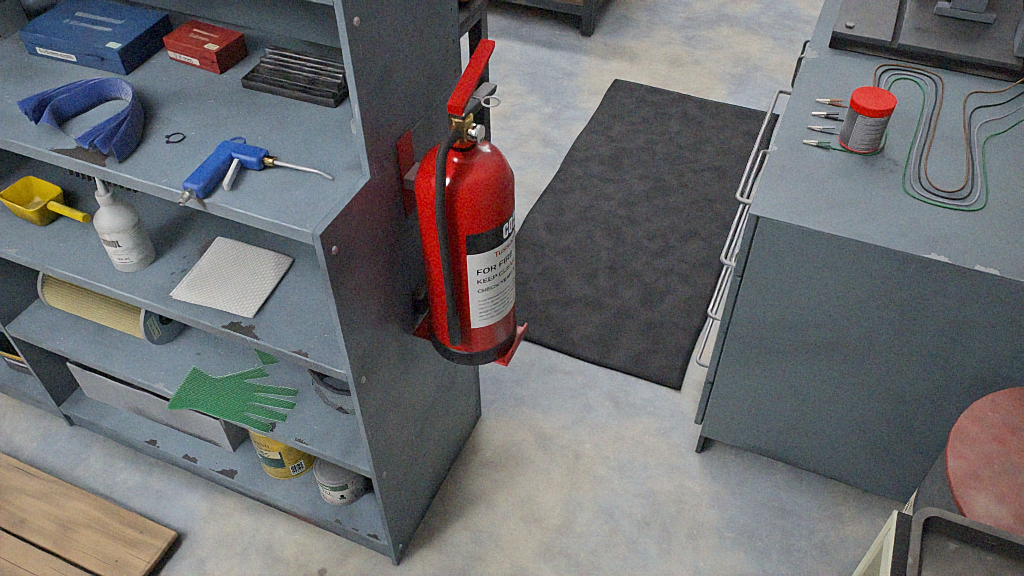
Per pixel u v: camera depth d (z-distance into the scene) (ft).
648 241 7.893
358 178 3.719
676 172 8.631
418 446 5.366
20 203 5.053
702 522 5.859
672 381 6.716
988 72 5.484
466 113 3.635
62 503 5.861
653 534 5.799
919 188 4.710
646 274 7.581
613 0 11.340
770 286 4.873
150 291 4.573
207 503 6.009
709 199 8.318
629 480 6.102
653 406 6.567
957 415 4.957
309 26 4.517
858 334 4.847
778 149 4.983
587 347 6.978
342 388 5.243
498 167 3.780
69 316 5.705
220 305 4.449
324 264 3.582
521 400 6.623
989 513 3.757
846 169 4.840
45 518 5.781
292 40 4.589
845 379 5.130
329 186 3.681
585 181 8.543
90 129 3.829
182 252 4.792
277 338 4.322
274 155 3.847
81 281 4.674
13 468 6.067
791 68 10.065
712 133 9.109
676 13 11.063
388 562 5.676
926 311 4.543
